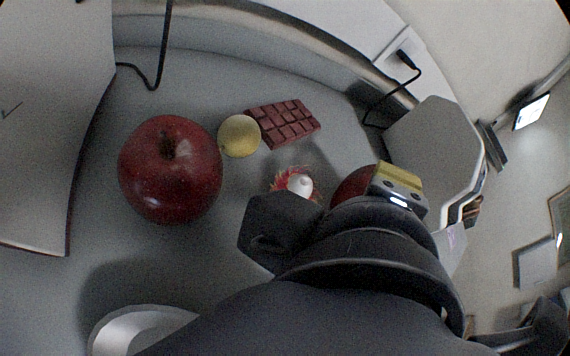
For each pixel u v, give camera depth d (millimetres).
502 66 230
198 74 231
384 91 428
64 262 75
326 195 238
